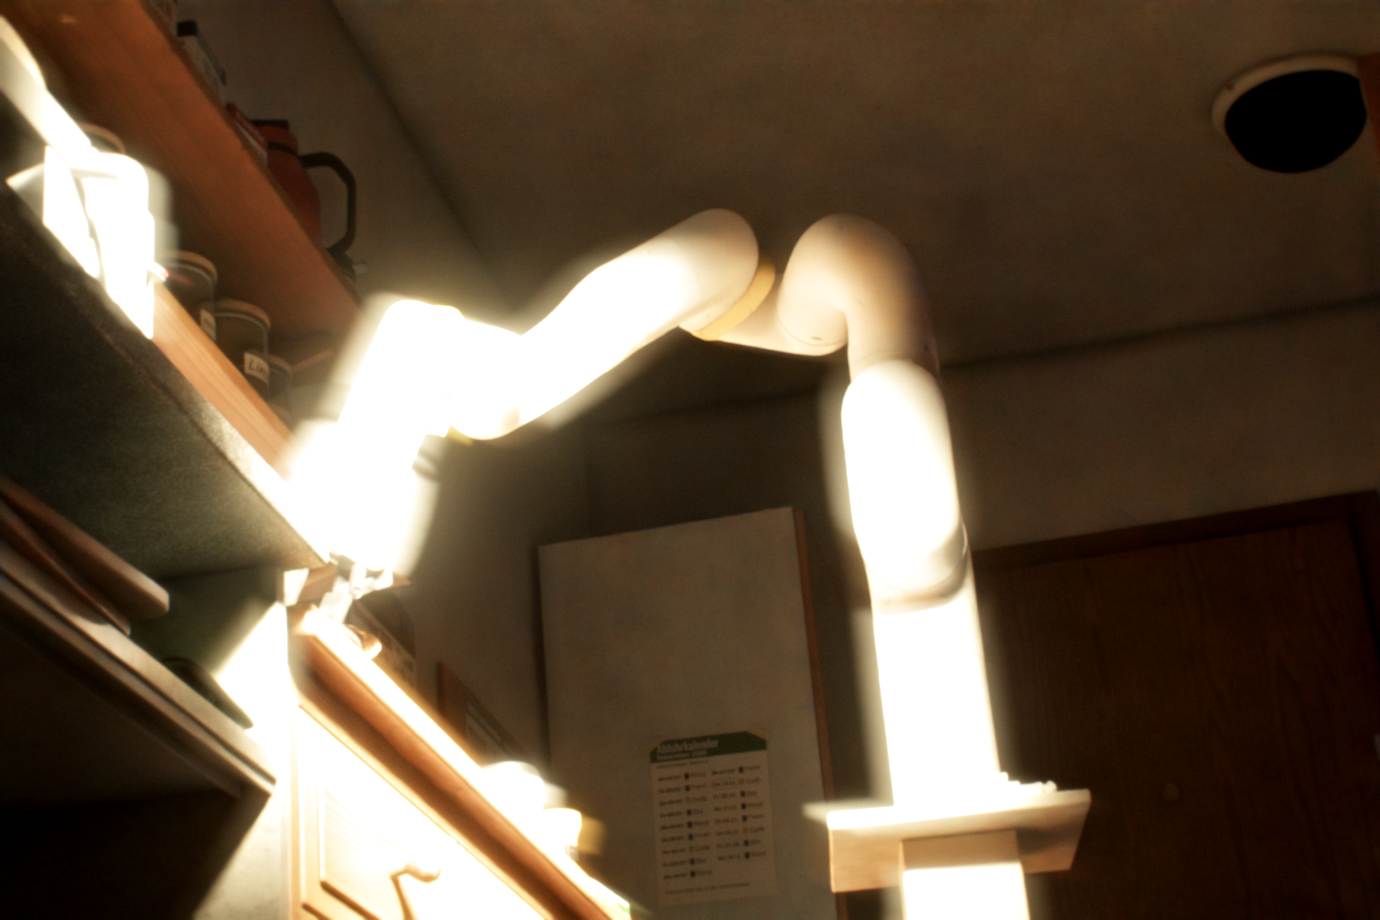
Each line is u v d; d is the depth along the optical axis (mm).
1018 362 5061
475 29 3834
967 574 2203
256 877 1518
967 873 2045
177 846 1537
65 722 1407
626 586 4422
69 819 1560
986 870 2045
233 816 1537
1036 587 4830
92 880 1540
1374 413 4855
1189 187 4477
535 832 2153
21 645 1290
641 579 4422
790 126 4172
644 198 4353
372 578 2181
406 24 3807
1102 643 4756
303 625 1626
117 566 1279
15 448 1413
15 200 1203
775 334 2385
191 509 1513
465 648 3911
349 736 1749
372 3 3749
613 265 2270
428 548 3784
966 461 4997
